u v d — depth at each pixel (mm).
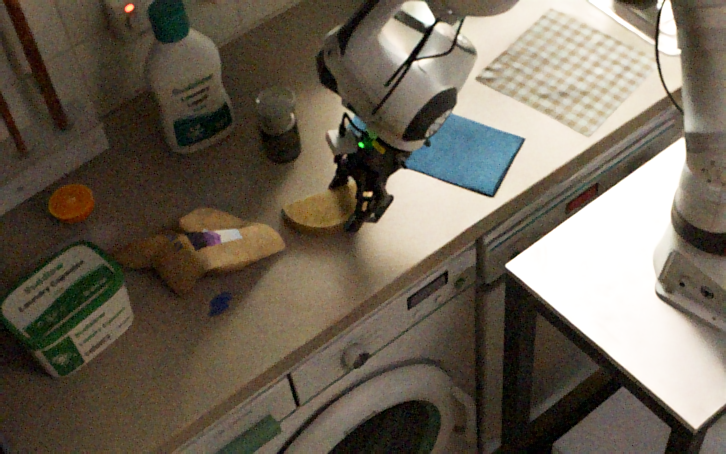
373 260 1652
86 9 1644
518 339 1813
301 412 1763
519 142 1753
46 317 1488
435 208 1697
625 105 1797
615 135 1783
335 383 1774
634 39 1874
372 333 1735
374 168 1579
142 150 1772
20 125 1713
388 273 1640
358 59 1387
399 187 1719
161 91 1637
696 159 1331
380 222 1686
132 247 1620
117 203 1719
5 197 1688
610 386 2360
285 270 1646
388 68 1392
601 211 1730
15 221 1708
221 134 1765
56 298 1503
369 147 1562
